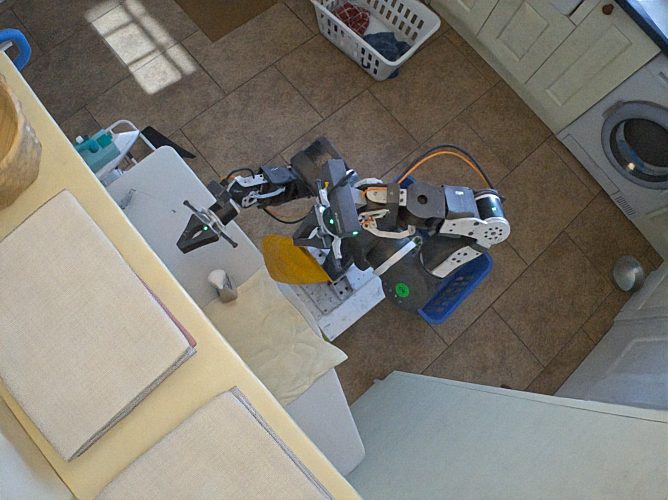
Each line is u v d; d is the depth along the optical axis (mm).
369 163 2285
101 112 2185
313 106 2317
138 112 2206
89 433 455
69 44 2243
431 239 902
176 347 481
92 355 475
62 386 463
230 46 2339
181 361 487
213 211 1055
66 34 2253
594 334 2232
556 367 2173
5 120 548
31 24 2244
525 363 2160
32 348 467
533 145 2418
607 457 547
